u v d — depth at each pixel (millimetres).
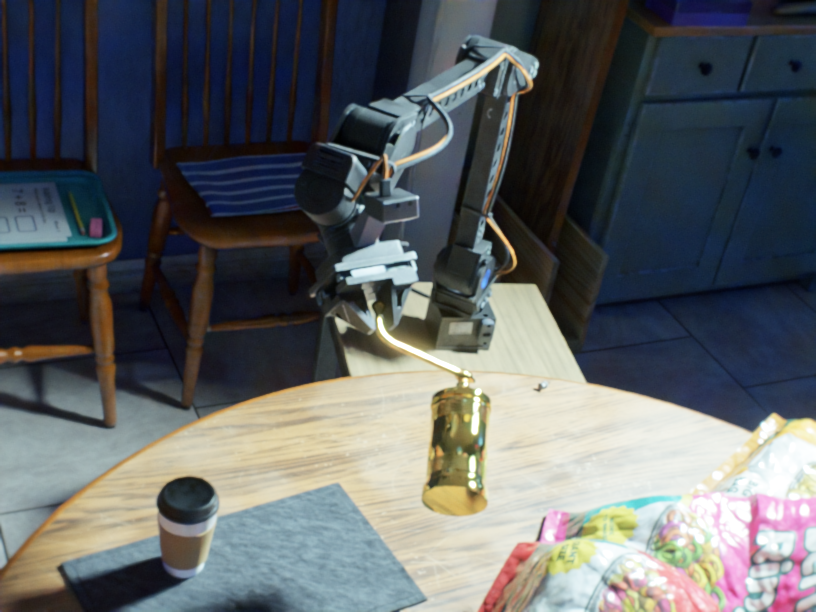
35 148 2626
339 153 1298
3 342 2837
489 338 2064
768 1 3079
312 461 1531
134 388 2779
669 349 3276
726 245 3327
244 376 2882
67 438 2606
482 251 1957
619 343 3260
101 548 1354
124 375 2811
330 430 1586
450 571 1414
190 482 1306
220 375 2870
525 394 1719
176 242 3073
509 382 1737
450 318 2037
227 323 2685
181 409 2746
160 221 2841
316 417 1603
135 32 2716
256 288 3193
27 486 2471
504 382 1735
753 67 2989
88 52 2533
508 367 2061
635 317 3380
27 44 2630
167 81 2815
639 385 3116
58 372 2781
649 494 1585
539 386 1732
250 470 1498
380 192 1260
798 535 1394
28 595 1283
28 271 2333
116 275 3041
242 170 2735
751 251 3390
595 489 1576
